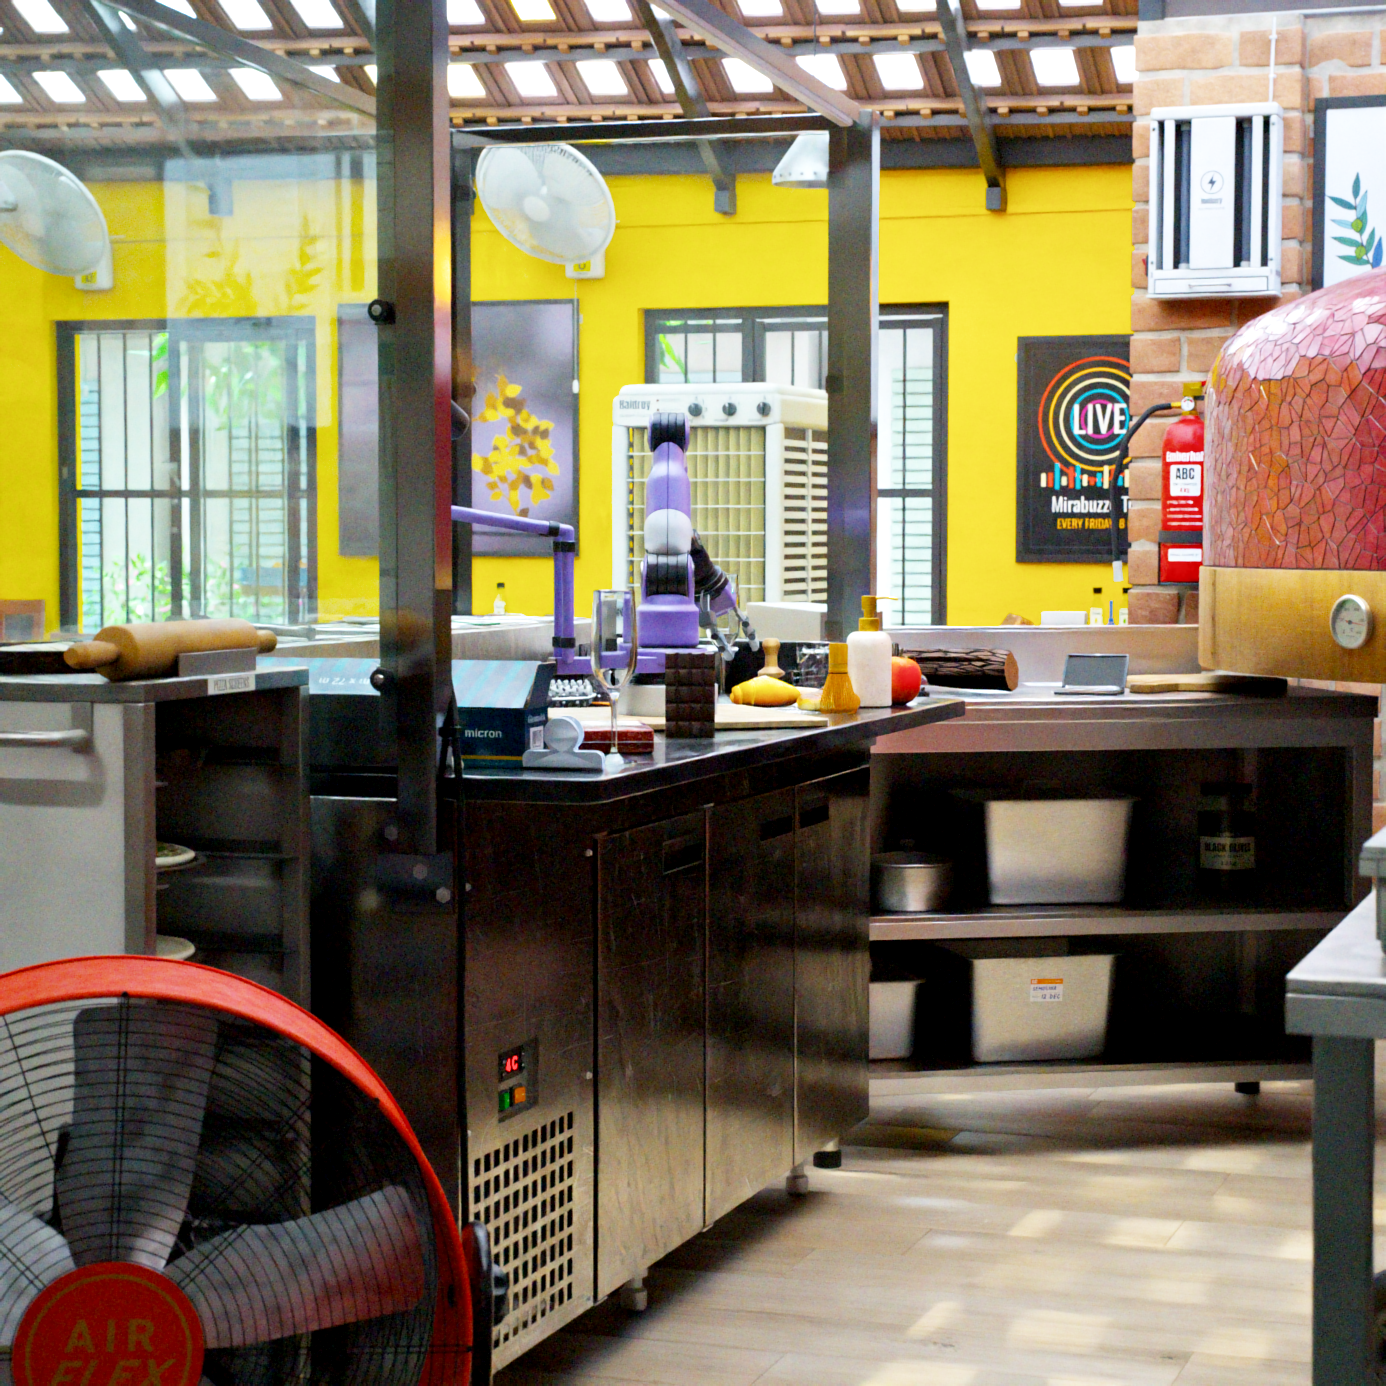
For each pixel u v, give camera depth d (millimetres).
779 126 5289
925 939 6103
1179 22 7201
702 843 4410
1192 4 7318
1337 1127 2060
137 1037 2793
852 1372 4167
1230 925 5630
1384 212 7135
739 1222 5056
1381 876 2082
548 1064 3848
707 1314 4469
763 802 4685
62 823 3226
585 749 3896
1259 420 5416
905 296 10727
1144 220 7240
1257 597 5418
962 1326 4407
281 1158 3588
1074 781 6155
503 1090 3744
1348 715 5648
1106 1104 6098
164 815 3618
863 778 5223
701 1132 4427
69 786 3221
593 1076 4026
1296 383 5294
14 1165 3263
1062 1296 4580
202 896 3607
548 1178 3855
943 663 5764
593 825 3989
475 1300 2803
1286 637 5324
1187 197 7148
